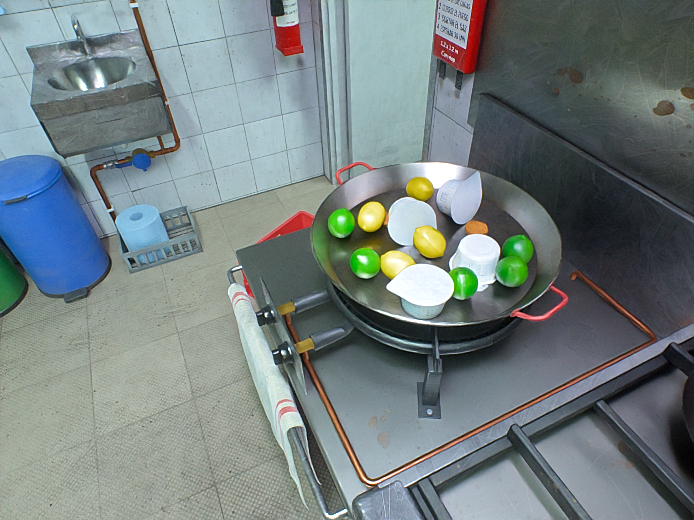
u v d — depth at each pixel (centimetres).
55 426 157.1
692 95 72.6
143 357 176.4
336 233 89.7
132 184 218.5
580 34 87.4
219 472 143.8
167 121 167.4
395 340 79.7
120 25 176.8
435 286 74.7
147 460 147.4
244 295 106.0
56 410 161.5
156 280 206.5
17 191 165.8
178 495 139.3
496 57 109.4
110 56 174.5
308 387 85.5
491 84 113.9
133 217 208.6
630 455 64.5
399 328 94.6
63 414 160.3
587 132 92.9
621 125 85.6
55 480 143.9
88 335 185.3
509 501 60.8
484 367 87.2
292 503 136.4
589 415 69.0
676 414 68.6
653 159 82.1
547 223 87.6
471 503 60.8
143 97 158.0
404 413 81.0
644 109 80.7
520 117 106.3
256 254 112.7
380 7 200.3
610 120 87.4
